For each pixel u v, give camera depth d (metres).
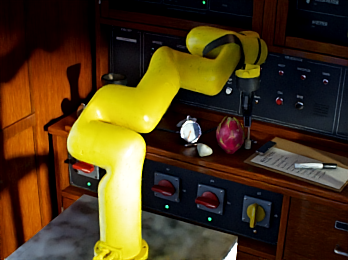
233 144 1.917
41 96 2.075
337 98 1.965
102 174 2.172
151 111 1.334
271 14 1.897
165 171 2.041
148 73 1.384
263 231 1.964
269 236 1.961
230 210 1.988
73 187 2.256
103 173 2.168
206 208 2.015
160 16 2.077
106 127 1.303
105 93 1.362
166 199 2.088
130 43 2.230
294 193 1.774
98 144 1.285
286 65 1.997
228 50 1.467
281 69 2.011
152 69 1.386
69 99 2.231
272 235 1.955
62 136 2.089
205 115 2.197
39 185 2.180
